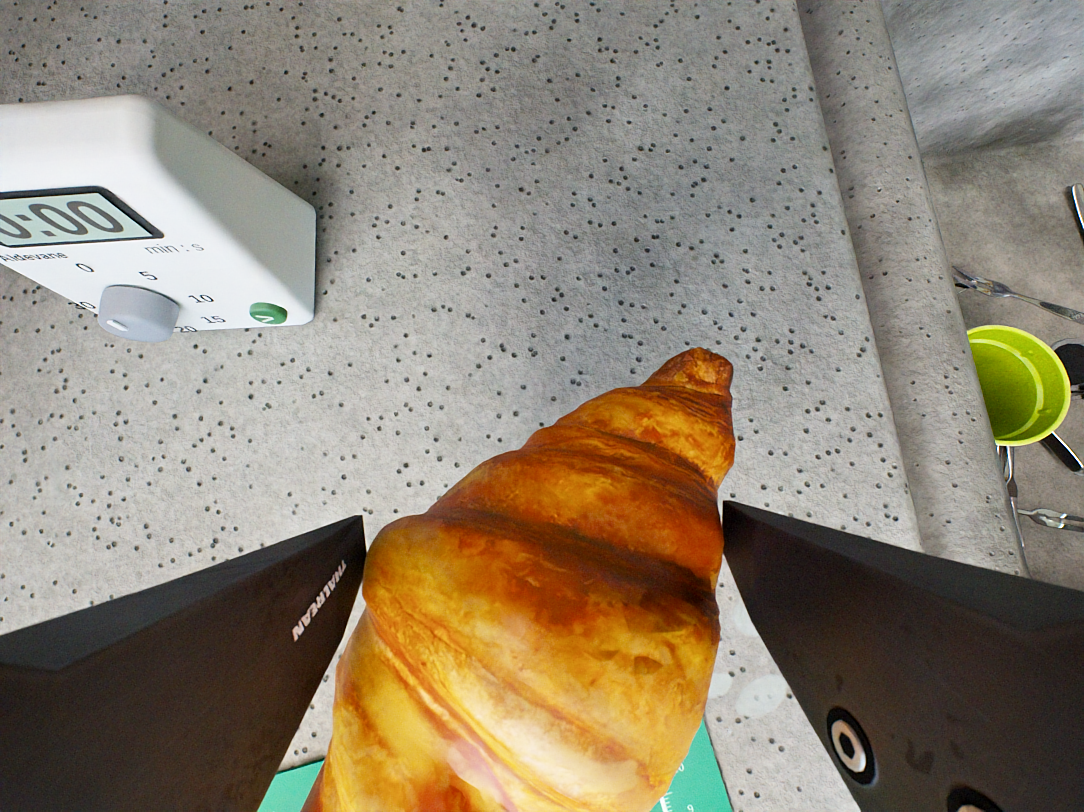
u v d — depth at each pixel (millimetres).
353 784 78
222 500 194
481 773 76
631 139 203
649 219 199
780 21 206
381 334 199
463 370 195
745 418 187
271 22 219
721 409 102
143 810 51
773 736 173
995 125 465
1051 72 401
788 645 78
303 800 177
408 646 79
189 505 195
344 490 192
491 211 203
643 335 193
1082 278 490
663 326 193
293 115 213
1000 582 55
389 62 214
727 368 106
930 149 491
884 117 261
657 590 80
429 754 77
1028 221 500
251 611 66
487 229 202
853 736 65
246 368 201
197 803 58
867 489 182
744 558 90
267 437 197
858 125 264
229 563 72
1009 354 423
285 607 73
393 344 198
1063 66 396
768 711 175
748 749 173
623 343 193
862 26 268
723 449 99
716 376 105
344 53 215
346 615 90
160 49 221
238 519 193
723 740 174
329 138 211
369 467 193
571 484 89
